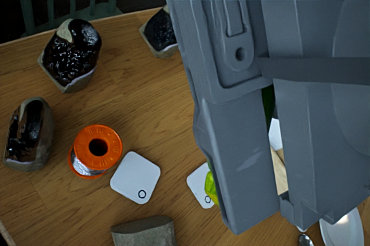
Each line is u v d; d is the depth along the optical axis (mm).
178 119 472
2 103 330
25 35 677
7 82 343
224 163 81
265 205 93
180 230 391
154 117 447
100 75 425
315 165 63
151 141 425
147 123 435
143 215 371
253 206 91
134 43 490
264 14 59
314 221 78
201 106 76
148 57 494
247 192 88
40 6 1245
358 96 54
